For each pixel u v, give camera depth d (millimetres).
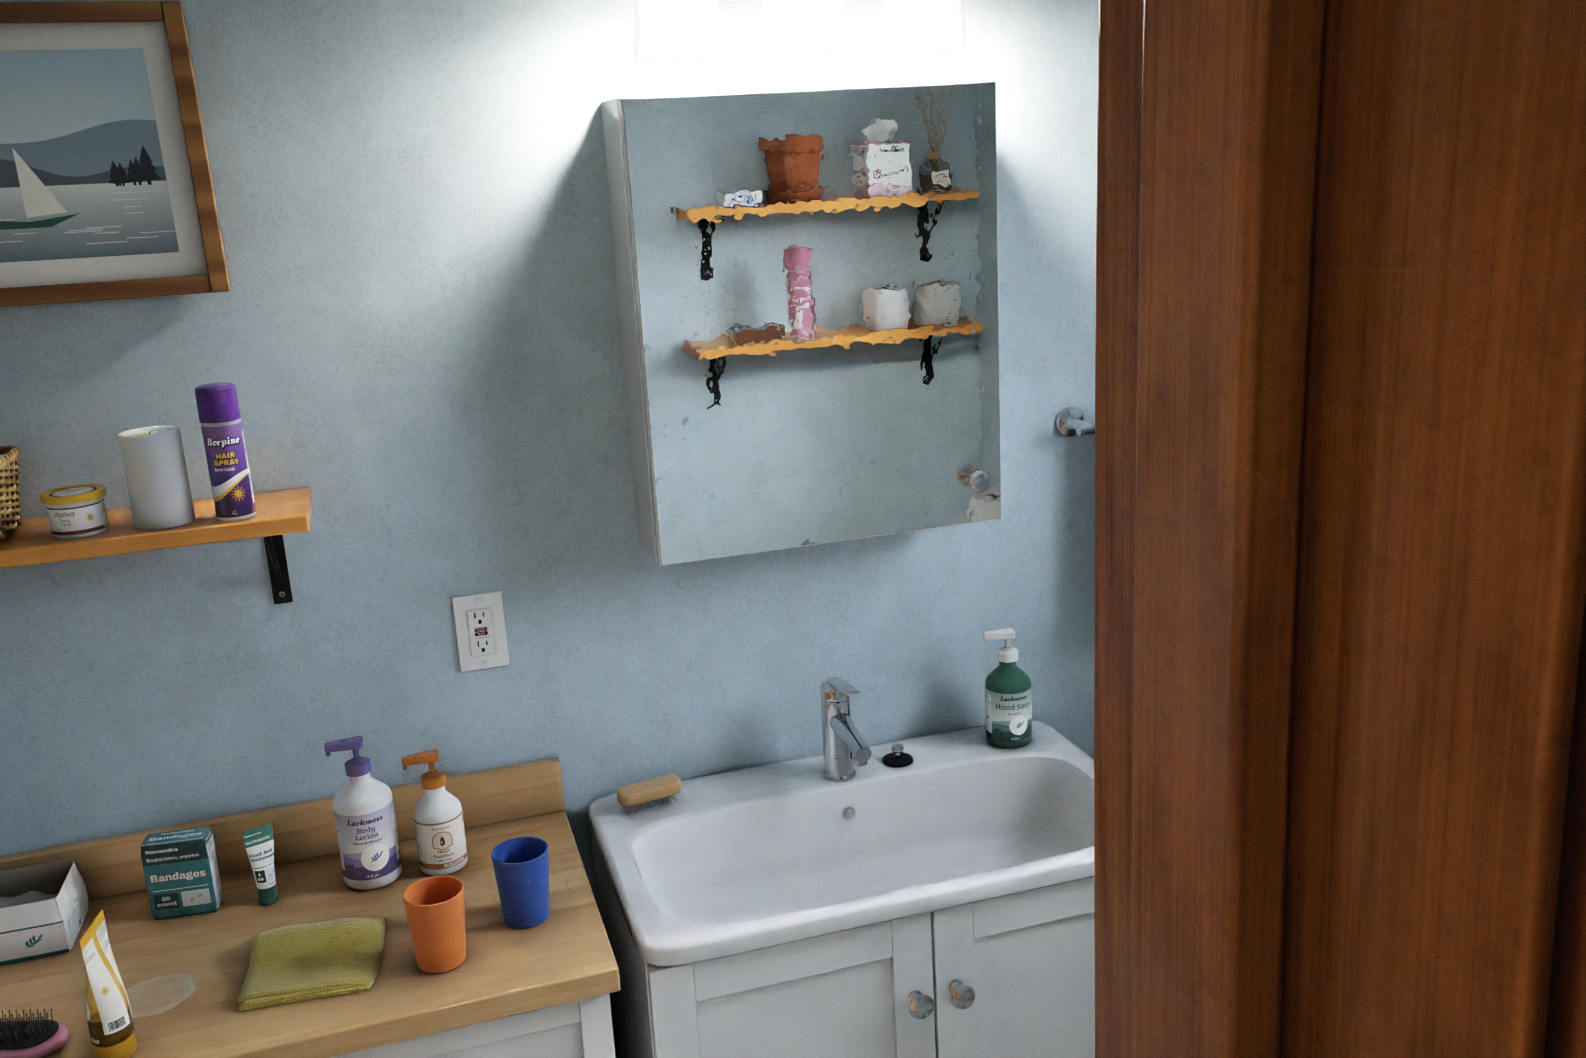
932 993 1834
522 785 2054
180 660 1900
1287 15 208
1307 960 247
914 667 2238
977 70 2035
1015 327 2150
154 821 1941
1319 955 243
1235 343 223
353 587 1945
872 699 2229
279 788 1981
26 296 1719
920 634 2227
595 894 2166
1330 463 223
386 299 1868
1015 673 2171
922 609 2218
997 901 1831
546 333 1940
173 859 1830
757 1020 1774
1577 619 186
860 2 1962
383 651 1978
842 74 1978
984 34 2025
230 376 1834
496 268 1900
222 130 1764
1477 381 192
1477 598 197
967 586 2232
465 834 2029
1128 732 297
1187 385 237
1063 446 2223
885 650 2215
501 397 1943
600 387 1981
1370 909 228
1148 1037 281
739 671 2149
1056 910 1862
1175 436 243
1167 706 257
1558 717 189
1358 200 209
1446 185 193
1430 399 200
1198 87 224
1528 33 177
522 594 2018
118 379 1796
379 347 1880
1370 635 219
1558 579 184
